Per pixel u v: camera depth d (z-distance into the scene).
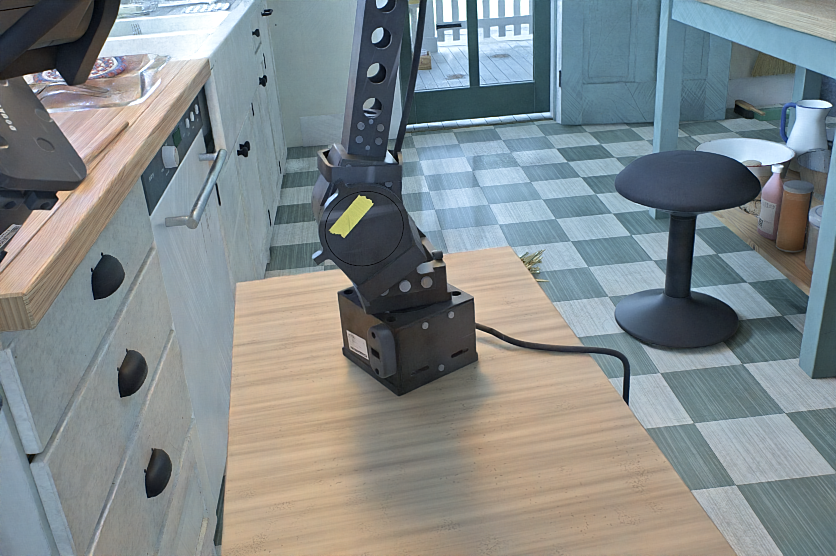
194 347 1.598
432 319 0.692
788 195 2.241
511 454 0.619
